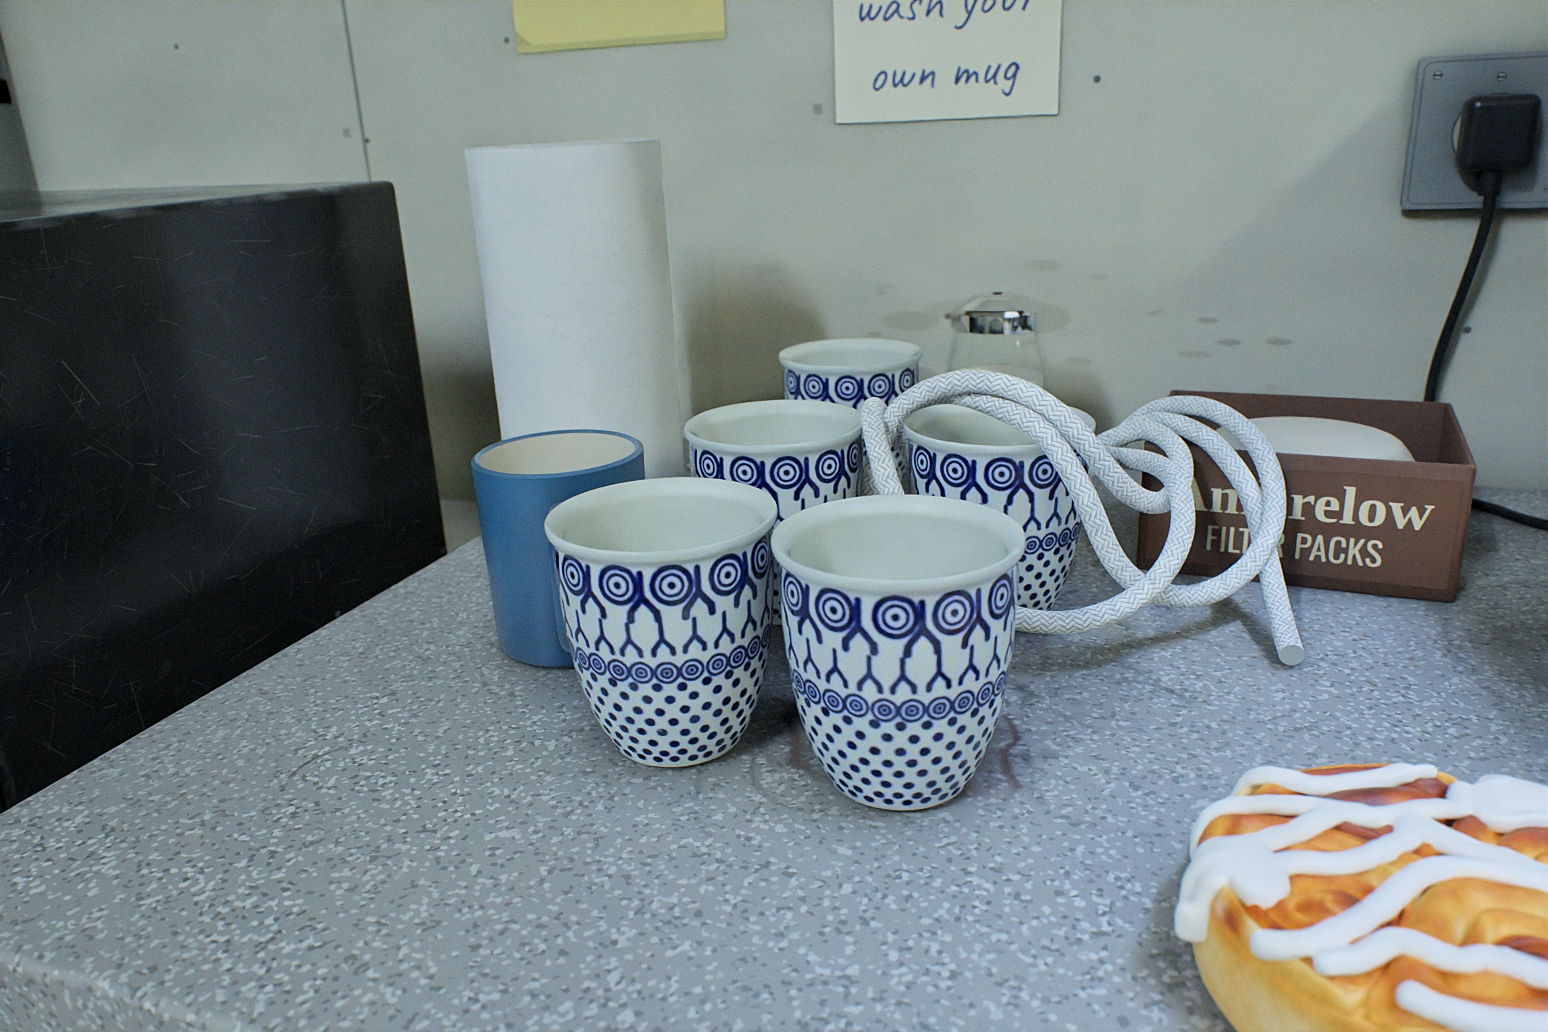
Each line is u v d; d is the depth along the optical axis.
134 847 0.422
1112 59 0.731
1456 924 0.297
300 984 0.350
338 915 0.380
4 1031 0.382
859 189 0.816
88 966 0.362
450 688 0.530
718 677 0.430
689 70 0.832
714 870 0.393
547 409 0.664
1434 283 0.707
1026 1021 0.322
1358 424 0.649
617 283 0.648
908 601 0.373
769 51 0.807
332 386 0.678
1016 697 0.498
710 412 0.593
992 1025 0.321
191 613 0.596
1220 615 0.567
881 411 0.552
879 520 0.449
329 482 0.682
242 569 0.625
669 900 0.379
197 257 0.582
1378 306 0.722
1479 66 0.655
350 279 0.685
